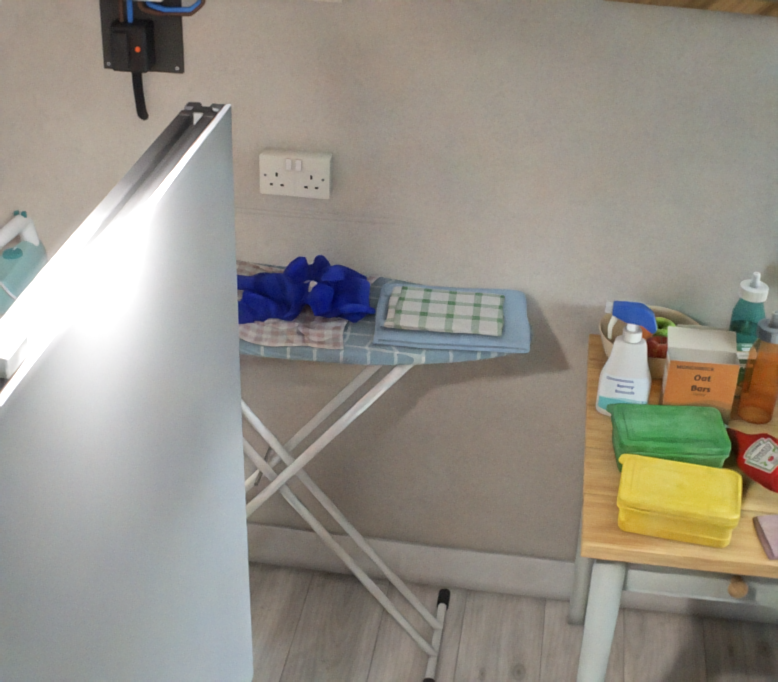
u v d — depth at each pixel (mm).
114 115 2525
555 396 2704
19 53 2486
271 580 3003
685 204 2437
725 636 2877
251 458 2559
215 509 1342
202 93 2473
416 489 2886
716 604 2908
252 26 2387
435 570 2981
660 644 2850
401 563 2986
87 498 930
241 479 1457
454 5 2308
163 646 1181
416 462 2848
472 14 2312
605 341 2403
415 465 2852
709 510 1968
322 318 2381
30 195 2649
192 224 1144
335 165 2509
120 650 1045
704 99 2325
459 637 2854
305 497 2948
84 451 914
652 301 2554
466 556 2945
